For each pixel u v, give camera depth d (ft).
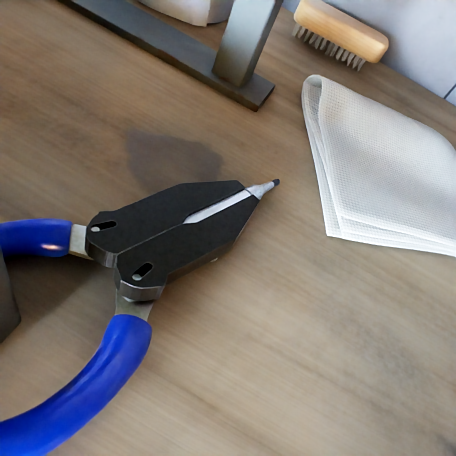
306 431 0.413
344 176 0.715
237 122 0.750
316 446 0.406
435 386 0.510
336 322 0.522
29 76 0.627
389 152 0.837
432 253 0.700
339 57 1.138
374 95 1.084
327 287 0.557
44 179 0.506
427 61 1.244
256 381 0.430
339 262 0.599
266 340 0.468
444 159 0.881
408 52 1.250
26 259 0.428
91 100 0.642
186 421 0.379
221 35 0.984
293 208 0.644
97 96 0.654
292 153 0.748
